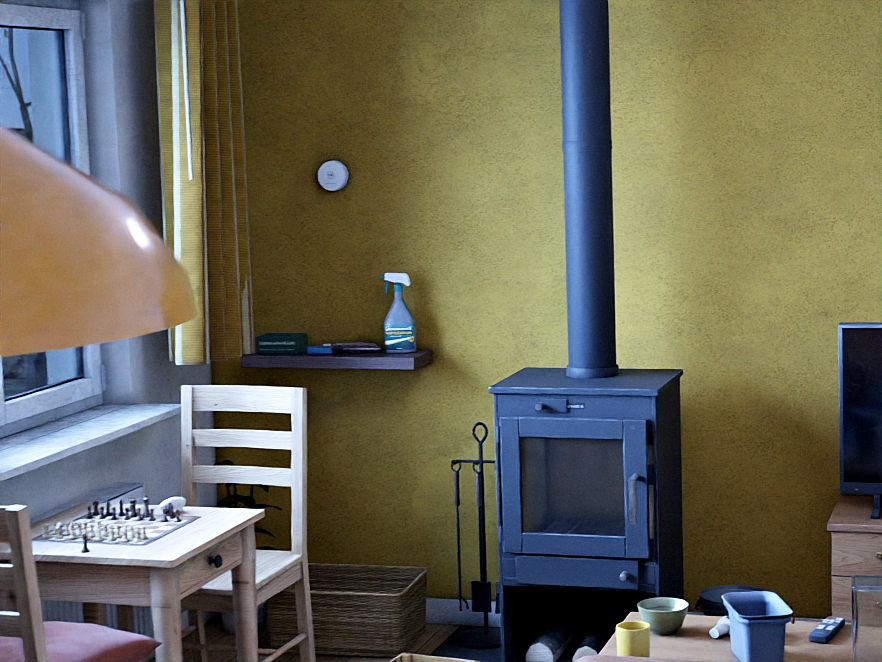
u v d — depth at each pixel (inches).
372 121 237.74
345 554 246.91
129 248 44.71
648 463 210.93
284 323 245.35
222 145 226.00
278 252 244.29
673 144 225.81
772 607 169.38
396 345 236.09
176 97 219.89
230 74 227.84
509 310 235.21
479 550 233.18
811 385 224.30
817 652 169.93
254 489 249.94
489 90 232.28
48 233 42.62
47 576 176.80
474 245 235.56
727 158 223.95
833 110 219.24
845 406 214.08
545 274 233.09
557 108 229.81
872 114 217.88
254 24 241.16
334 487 246.14
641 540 210.09
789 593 228.49
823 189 220.81
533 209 232.48
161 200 235.07
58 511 204.80
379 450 243.39
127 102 226.00
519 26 229.99
